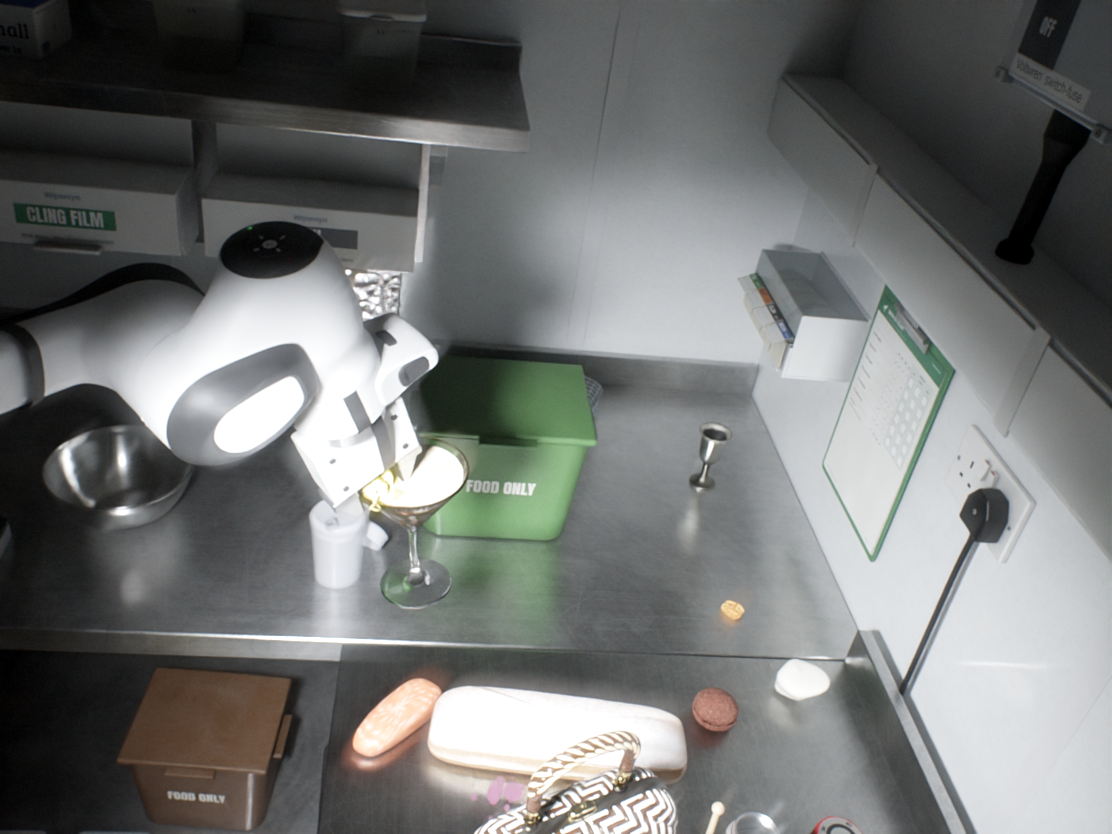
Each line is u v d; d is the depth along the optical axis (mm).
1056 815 965
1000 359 938
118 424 1576
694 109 1612
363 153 1482
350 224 1425
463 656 1246
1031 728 1012
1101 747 910
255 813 1742
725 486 1644
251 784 1679
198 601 1283
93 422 1572
